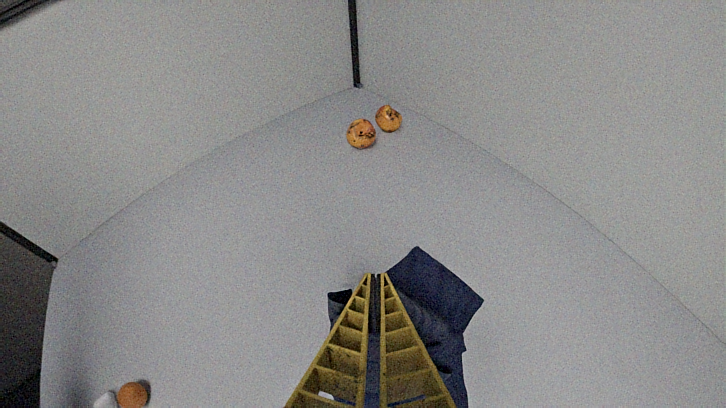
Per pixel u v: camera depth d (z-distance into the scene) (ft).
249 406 0.846
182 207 1.683
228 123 2.124
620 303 1.019
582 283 1.157
